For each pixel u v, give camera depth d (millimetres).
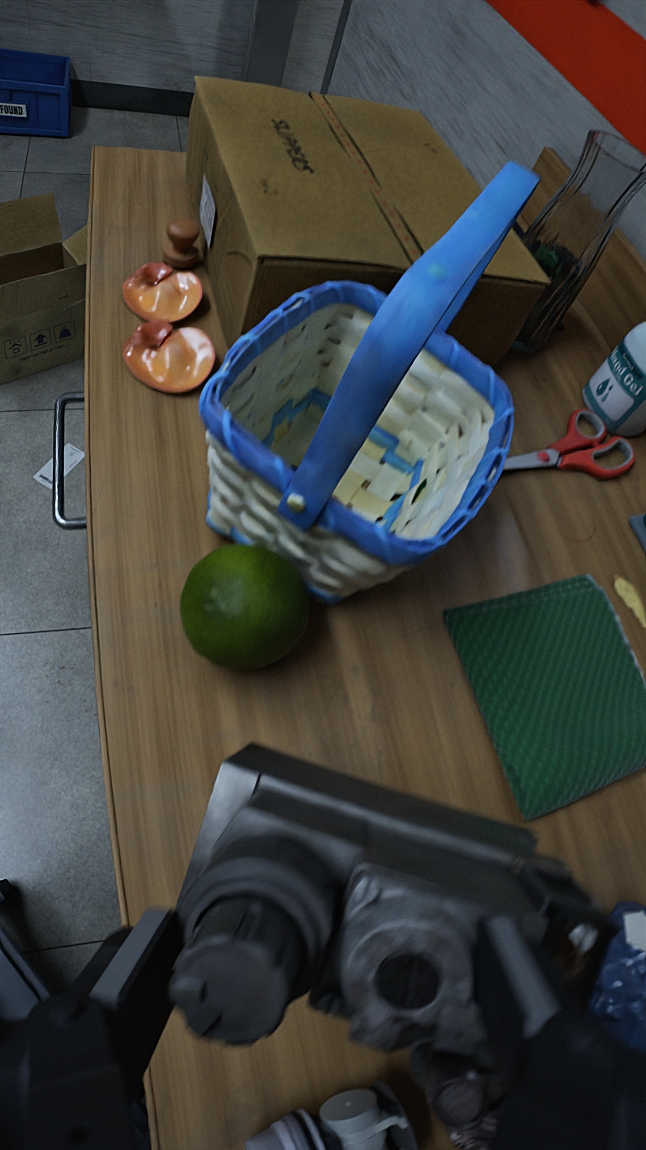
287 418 439
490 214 251
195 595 313
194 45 2135
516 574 449
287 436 445
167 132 2280
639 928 304
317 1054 268
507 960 105
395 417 438
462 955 121
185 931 121
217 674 355
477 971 120
